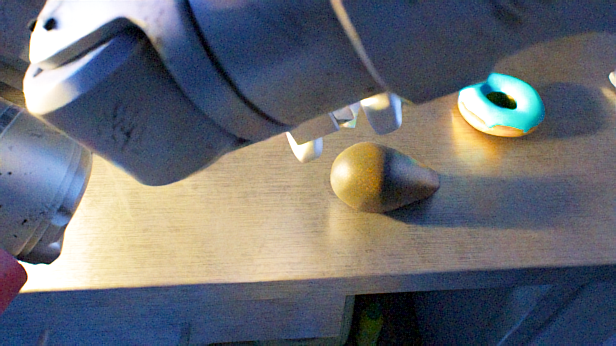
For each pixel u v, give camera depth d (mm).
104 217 410
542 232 406
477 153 478
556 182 450
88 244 390
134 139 108
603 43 642
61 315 406
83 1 96
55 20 101
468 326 864
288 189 438
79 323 420
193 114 109
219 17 83
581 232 407
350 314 955
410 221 412
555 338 617
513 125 471
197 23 88
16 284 169
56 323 417
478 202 430
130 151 111
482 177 453
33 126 175
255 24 82
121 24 93
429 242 396
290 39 82
